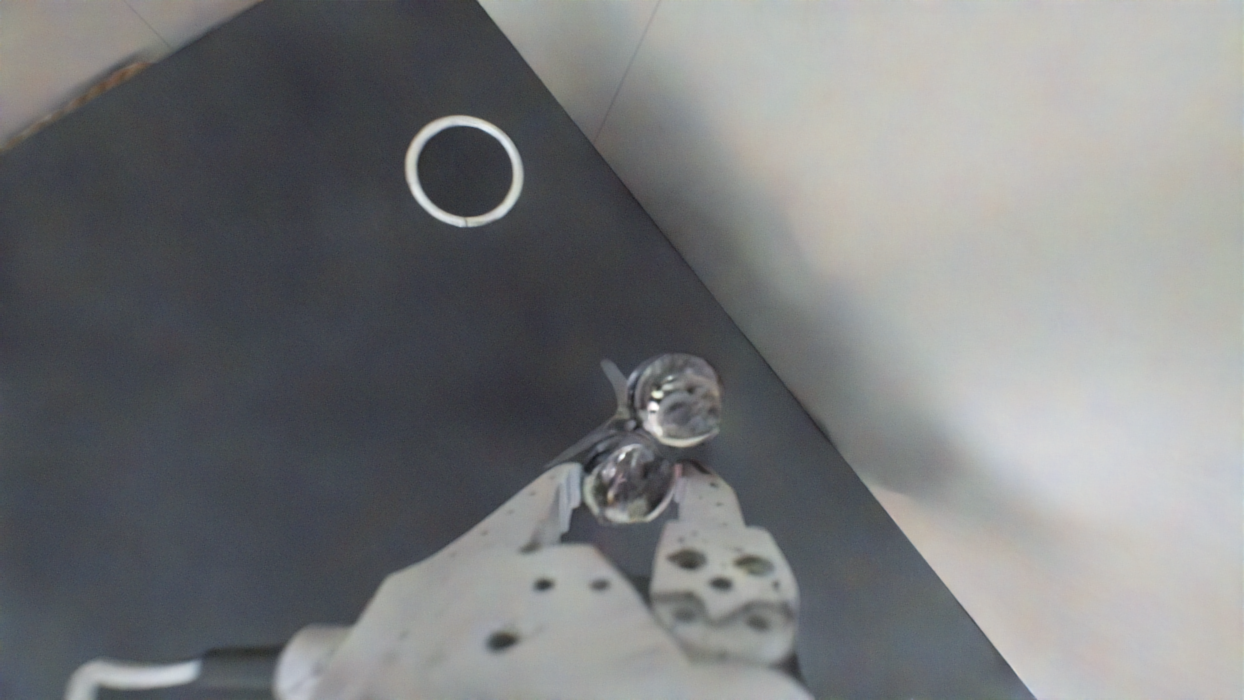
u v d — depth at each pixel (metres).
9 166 0.167
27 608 0.162
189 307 0.176
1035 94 0.148
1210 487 0.189
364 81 0.192
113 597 0.167
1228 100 0.120
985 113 0.162
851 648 0.224
